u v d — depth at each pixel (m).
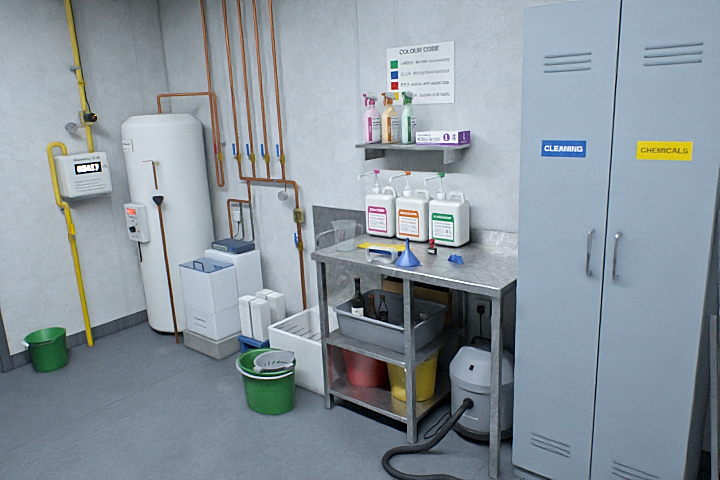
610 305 1.984
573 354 2.114
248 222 4.035
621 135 1.840
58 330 3.749
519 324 2.233
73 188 3.646
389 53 2.950
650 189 1.819
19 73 3.486
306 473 2.498
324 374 2.978
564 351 2.135
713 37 1.624
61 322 3.872
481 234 2.814
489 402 2.556
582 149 1.928
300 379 3.247
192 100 4.145
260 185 3.860
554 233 2.058
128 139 3.723
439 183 2.932
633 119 1.806
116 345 3.959
